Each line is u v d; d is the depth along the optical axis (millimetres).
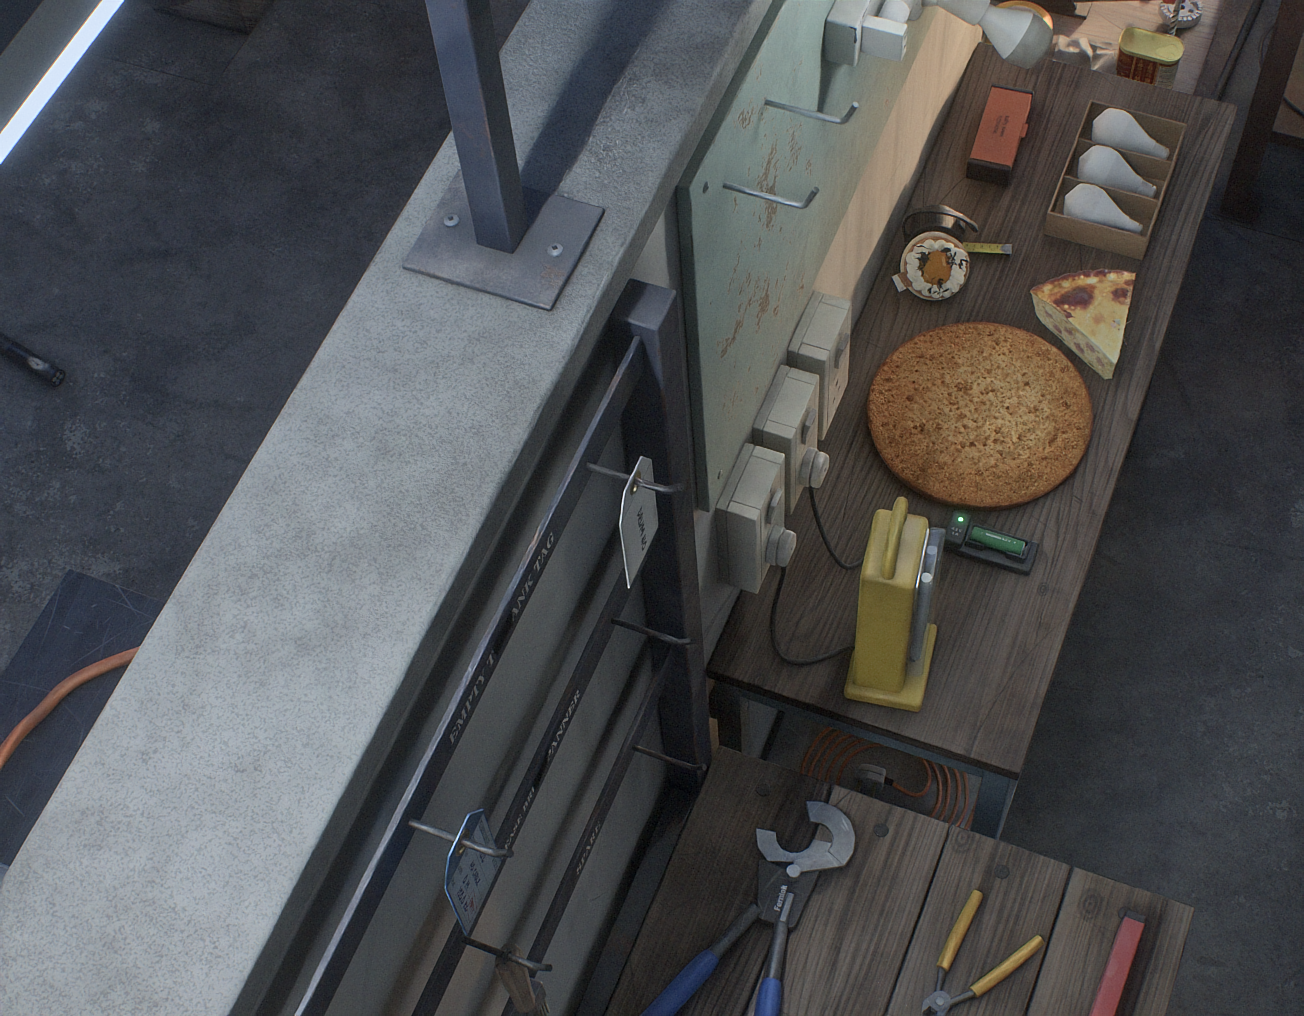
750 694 2206
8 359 3533
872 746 2762
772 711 2755
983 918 2026
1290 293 3476
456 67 1200
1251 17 3824
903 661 2059
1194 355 3415
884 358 2391
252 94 3879
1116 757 3017
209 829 1143
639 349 1411
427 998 1400
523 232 1361
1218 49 3804
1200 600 3156
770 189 1715
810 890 2040
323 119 3831
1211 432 3327
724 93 1516
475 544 1248
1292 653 3096
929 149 2564
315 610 1219
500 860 1332
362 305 1347
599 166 1403
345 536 1247
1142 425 3342
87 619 2266
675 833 2133
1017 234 2484
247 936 1107
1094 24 3102
